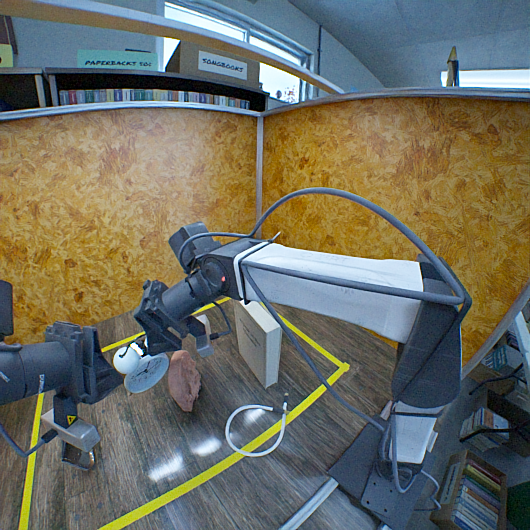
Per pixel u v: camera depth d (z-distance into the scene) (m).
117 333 0.616
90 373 0.168
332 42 1.062
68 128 0.344
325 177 0.633
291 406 0.454
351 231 0.629
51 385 0.124
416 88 0.299
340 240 0.676
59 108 0.293
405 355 0.128
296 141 0.665
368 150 0.484
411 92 0.312
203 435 0.371
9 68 0.182
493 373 1.027
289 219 0.839
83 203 0.473
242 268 0.199
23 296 0.406
